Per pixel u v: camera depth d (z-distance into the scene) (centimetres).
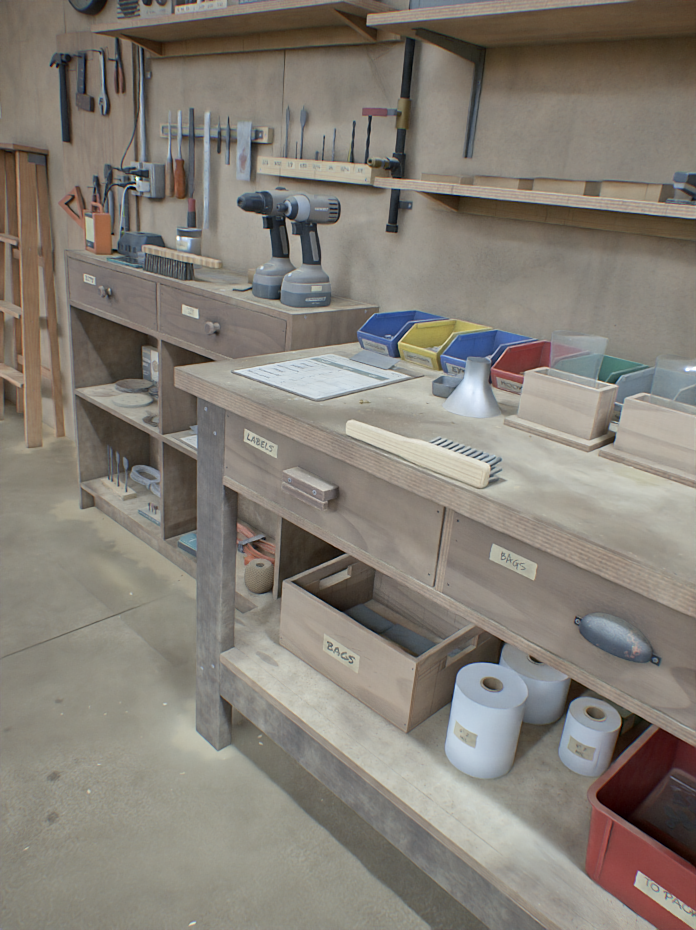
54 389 319.6
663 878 100.2
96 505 270.8
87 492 268.2
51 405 339.5
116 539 250.3
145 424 224.4
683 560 80.4
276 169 191.4
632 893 105.0
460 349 151.6
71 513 265.4
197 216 230.0
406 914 131.5
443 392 132.1
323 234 192.9
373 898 133.9
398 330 172.1
